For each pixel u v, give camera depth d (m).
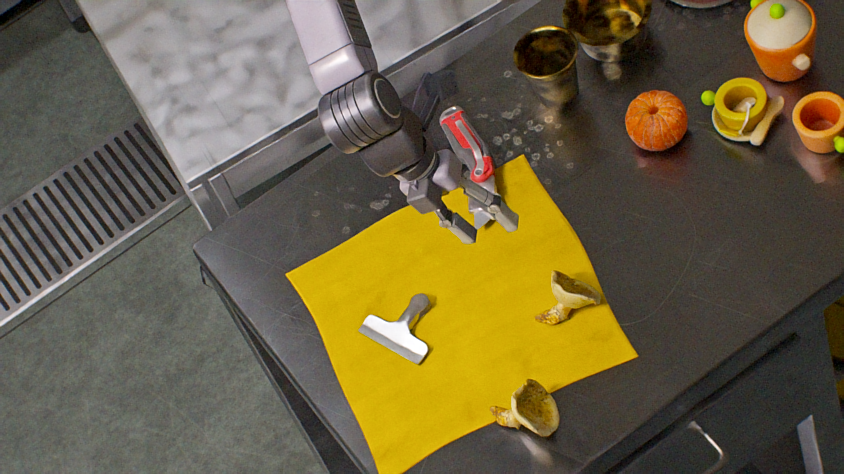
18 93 3.762
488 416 2.203
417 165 2.042
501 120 2.400
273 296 2.346
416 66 2.506
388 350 2.274
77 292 3.502
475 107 2.418
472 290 2.289
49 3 3.860
